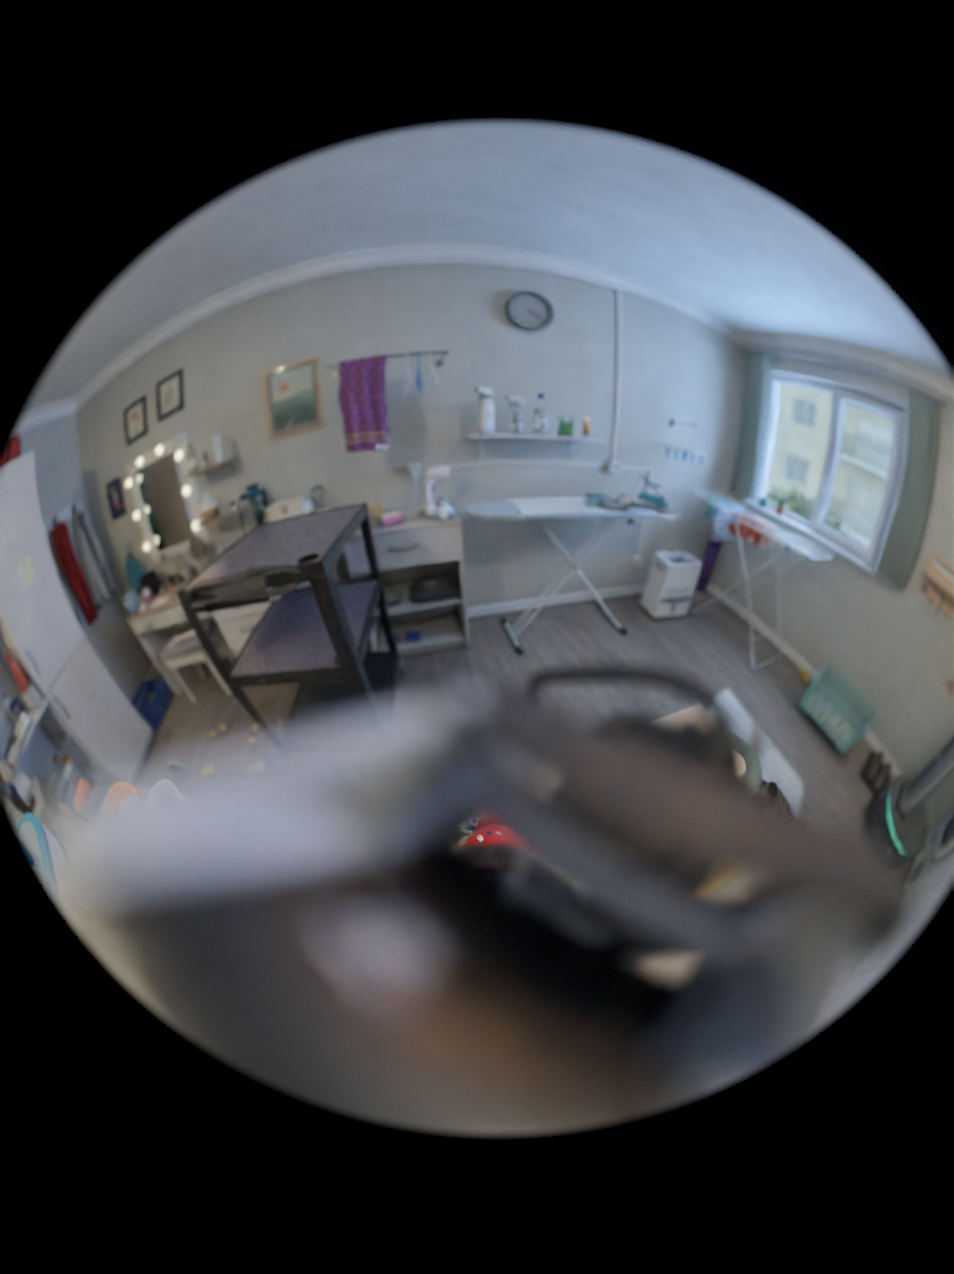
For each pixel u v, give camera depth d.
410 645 1.984
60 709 0.441
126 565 1.195
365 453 1.527
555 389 1.544
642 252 0.663
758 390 1.457
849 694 1.292
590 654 2.036
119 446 0.769
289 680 0.955
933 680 0.602
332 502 1.636
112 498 0.930
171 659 1.332
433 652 2.061
